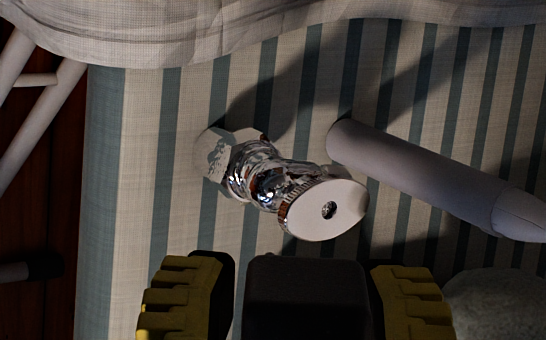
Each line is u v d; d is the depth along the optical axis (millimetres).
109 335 420
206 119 413
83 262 423
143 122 397
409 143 423
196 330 251
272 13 409
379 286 282
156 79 394
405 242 501
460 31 480
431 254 514
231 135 400
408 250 504
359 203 372
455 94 491
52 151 1350
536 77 521
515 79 512
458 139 501
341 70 446
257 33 406
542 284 467
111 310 417
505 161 526
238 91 418
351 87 452
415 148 417
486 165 518
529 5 496
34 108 966
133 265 414
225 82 413
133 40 374
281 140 438
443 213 510
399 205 491
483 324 447
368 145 431
